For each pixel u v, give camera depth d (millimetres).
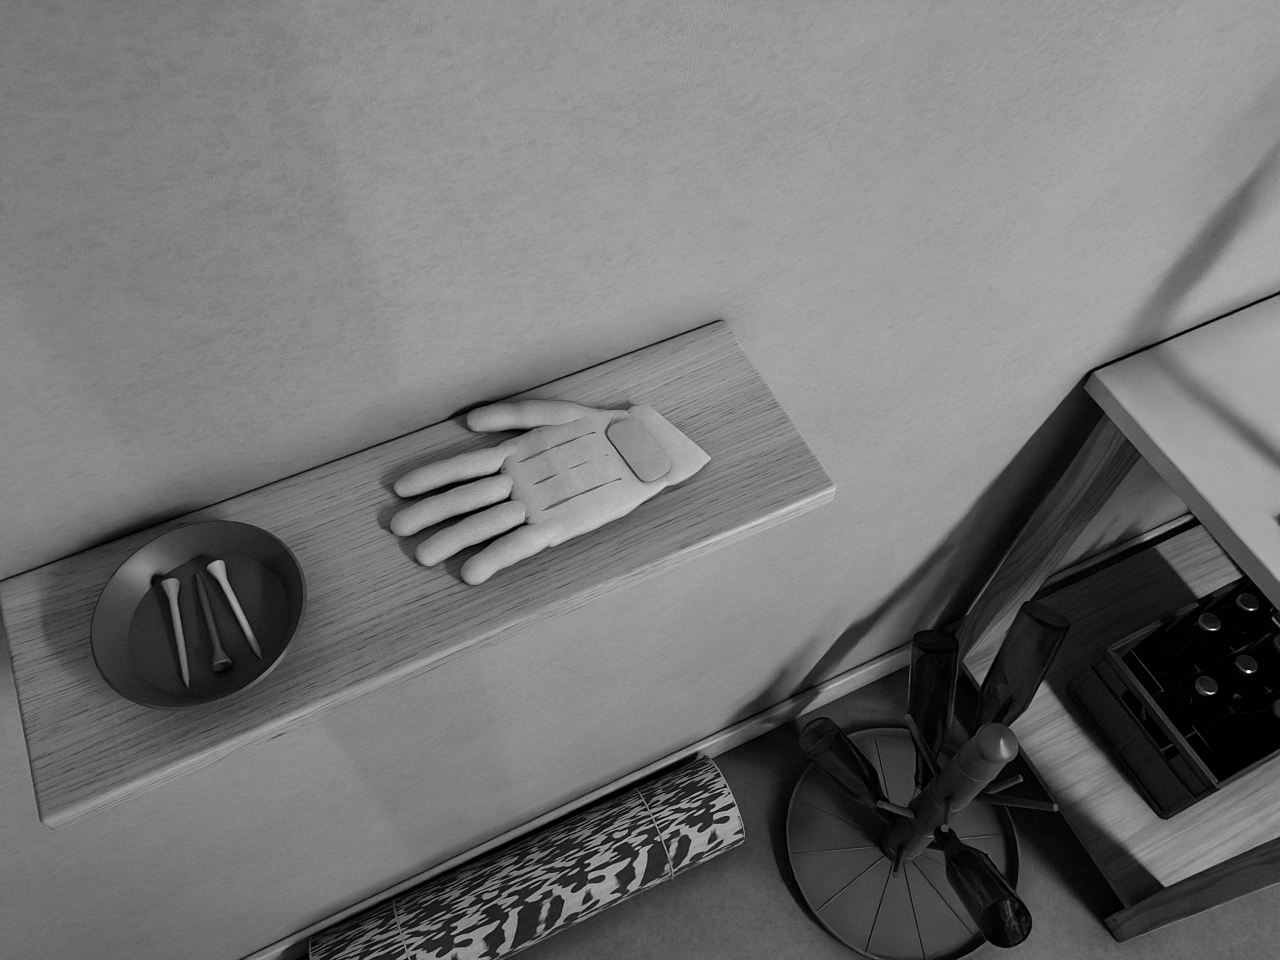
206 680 605
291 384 620
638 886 1537
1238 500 1065
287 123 485
